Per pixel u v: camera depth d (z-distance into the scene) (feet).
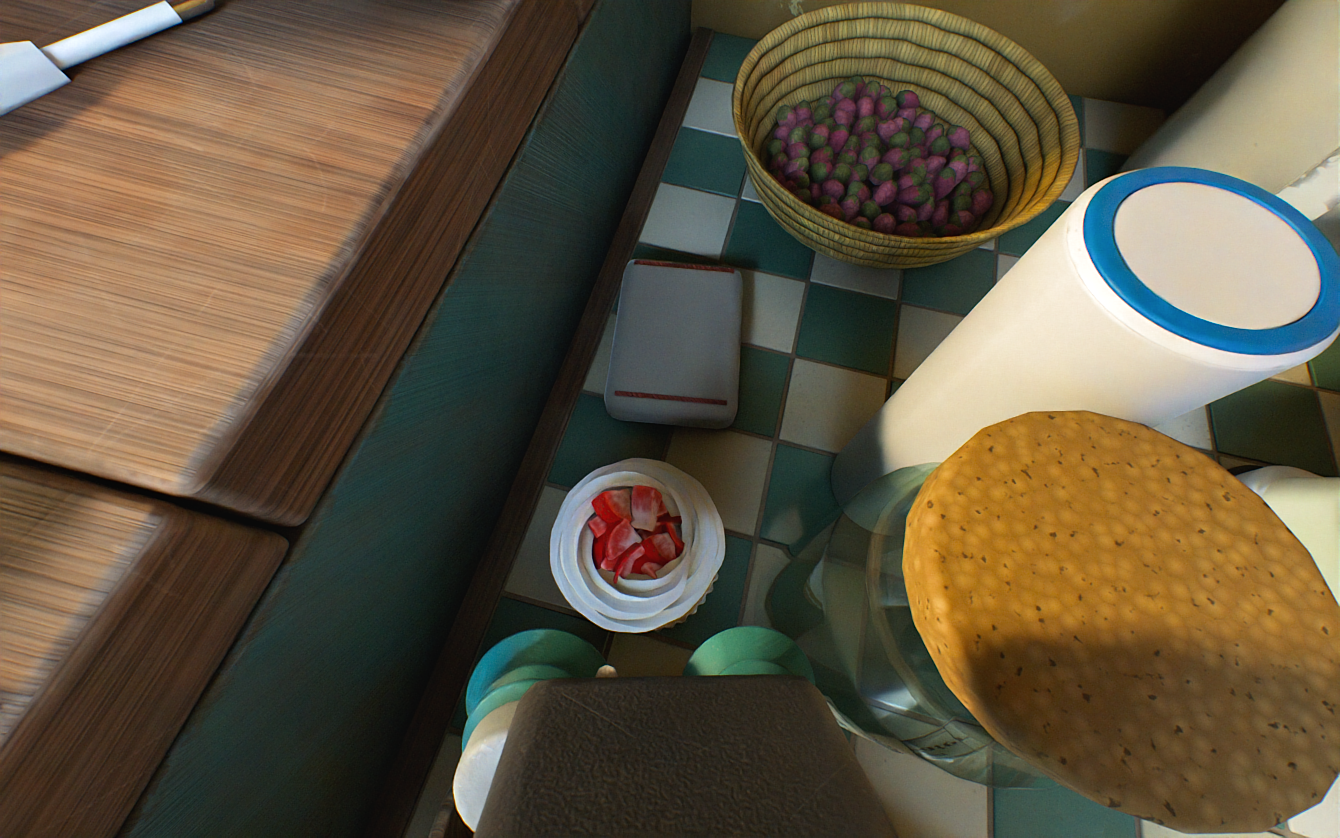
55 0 0.496
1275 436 0.868
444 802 0.495
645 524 0.624
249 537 0.376
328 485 0.445
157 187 0.414
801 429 0.849
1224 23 1.052
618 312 0.859
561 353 0.916
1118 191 0.352
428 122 0.457
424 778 0.650
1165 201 0.352
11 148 0.424
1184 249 0.337
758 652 0.395
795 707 0.167
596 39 0.745
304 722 0.490
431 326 0.518
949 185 0.946
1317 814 0.665
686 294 0.863
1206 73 1.126
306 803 0.528
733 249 0.999
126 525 0.312
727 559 0.761
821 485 0.811
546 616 0.724
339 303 0.398
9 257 0.384
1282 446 0.861
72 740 0.301
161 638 0.333
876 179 0.951
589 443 0.828
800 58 0.999
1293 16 0.782
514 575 0.744
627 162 1.027
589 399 0.860
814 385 0.883
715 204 1.042
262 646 0.414
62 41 0.448
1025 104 0.939
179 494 0.330
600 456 0.820
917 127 1.020
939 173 0.953
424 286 0.492
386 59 0.484
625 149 0.994
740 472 0.816
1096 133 1.149
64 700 0.291
